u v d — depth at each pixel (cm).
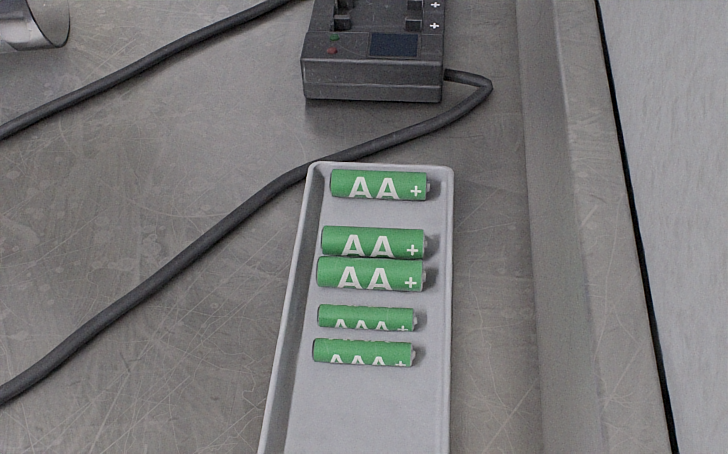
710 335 21.2
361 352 34.8
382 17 50.0
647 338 24.9
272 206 42.2
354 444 33.2
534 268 38.3
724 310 20.3
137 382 35.6
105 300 38.6
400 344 35.0
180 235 41.1
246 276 39.3
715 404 20.7
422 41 45.8
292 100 47.6
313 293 38.2
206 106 47.4
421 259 39.3
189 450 33.5
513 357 36.0
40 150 45.3
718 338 20.6
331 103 47.4
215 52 50.7
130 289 38.9
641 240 28.5
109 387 35.5
